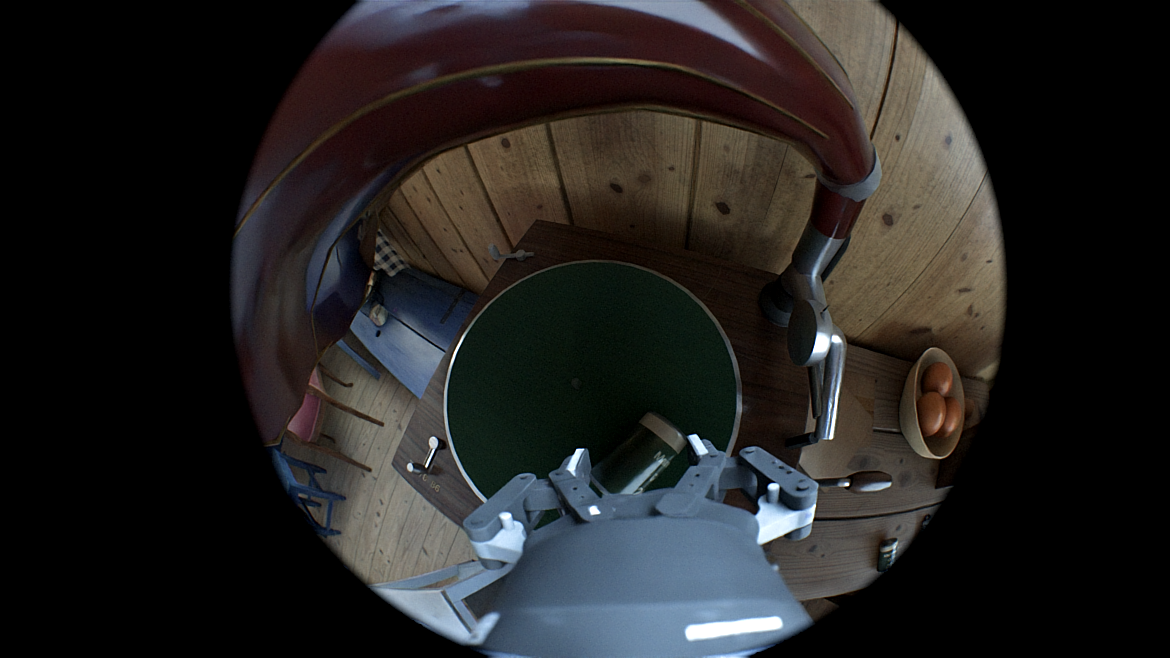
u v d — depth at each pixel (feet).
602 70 0.195
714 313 0.846
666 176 1.012
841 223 0.460
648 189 1.095
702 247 1.249
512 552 0.213
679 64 0.200
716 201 1.018
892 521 0.541
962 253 0.505
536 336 0.770
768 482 0.280
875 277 0.897
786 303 0.747
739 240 1.120
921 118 0.347
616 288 0.842
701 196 1.039
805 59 0.186
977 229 0.385
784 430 0.613
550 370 0.709
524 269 1.014
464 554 2.179
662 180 1.034
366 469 2.659
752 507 0.506
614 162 1.043
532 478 0.389
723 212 1.042
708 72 0.208
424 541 2.187
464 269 2.585
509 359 0.734
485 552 0.213
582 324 0.782
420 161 0.276
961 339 0.741
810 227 0.558
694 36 0.170
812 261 0.591
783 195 0.862
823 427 0.438
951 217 0.470
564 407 0.650
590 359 0.720
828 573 0.513
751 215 0.995
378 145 0.171
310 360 0.373
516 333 0.780
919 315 0.870
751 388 0.698
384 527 2.157
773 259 1.118
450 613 0.615
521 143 1.103
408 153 0.213
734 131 0.760
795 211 0.888
